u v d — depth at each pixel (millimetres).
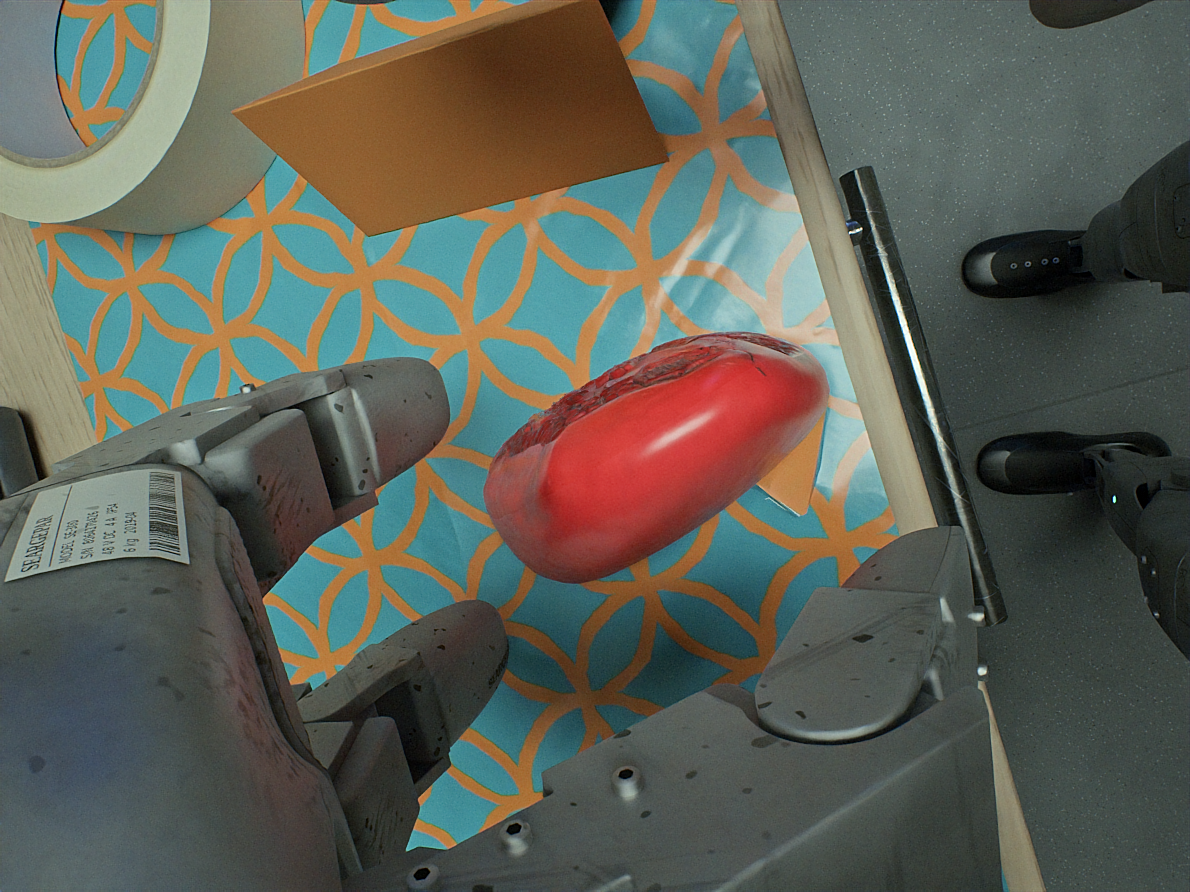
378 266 248
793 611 224
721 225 219
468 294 241
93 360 283
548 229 232
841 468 216
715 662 233
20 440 286
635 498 151
